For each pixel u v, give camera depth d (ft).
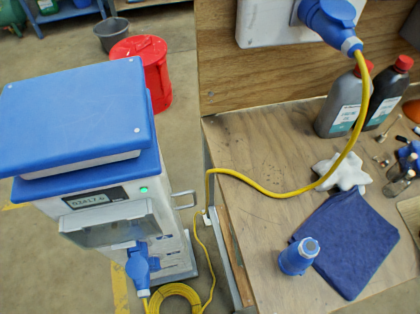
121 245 1.941
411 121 2.514
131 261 2.210
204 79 2.057
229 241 3.972
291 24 1.602
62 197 1.478
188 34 8.312
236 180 2.117
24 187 1.362
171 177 5.332
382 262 1.740
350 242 1.775
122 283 4.178
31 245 4.469
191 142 5.826
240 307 3.496
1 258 4.306
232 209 1.979
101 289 4.108
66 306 3.925
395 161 2.231
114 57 5.213
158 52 5.280
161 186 1.711
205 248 4.517
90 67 1.510
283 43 1.751
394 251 1.782
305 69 2.221
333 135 2.322
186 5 9.538
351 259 1.708
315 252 1.322
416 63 2.485
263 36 1.662
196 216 4.876
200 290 4.151
